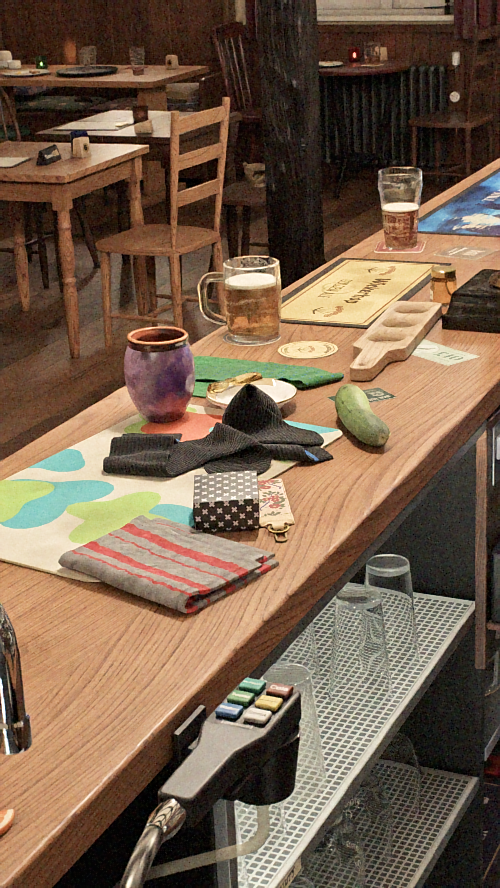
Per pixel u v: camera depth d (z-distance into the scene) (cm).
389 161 939.0
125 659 151.1
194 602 161.4
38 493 192.3
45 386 590.0
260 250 787.6
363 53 931.6
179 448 203.3
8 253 806.7
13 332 663.4
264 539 176.9
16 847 122.3
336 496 188.1
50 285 738.3
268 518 181.1
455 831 256.5
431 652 223.9
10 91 949.7
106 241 612.2
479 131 917.6
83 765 133.3
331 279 287.2
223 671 149.9
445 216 334.5
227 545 172.7
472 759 250.5
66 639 155.6
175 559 168.8
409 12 918.8
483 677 246.0
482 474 228.2
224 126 605.8
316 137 621.6
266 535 177.9
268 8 598.1
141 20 980.6
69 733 138.4
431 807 241.9
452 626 231.3
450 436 209.3
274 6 596.8
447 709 249.4
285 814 187.0
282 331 256.9
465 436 215.7
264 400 208.7
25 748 92.9
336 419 214.5
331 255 770.5
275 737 135.4
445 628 230.8
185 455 201.0
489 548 233.4
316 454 200.0
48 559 173.4
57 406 566.8
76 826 126.7
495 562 233.1
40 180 596.9
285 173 618.6
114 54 996.3
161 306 692.9
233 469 195.7
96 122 715.4
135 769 135.2
